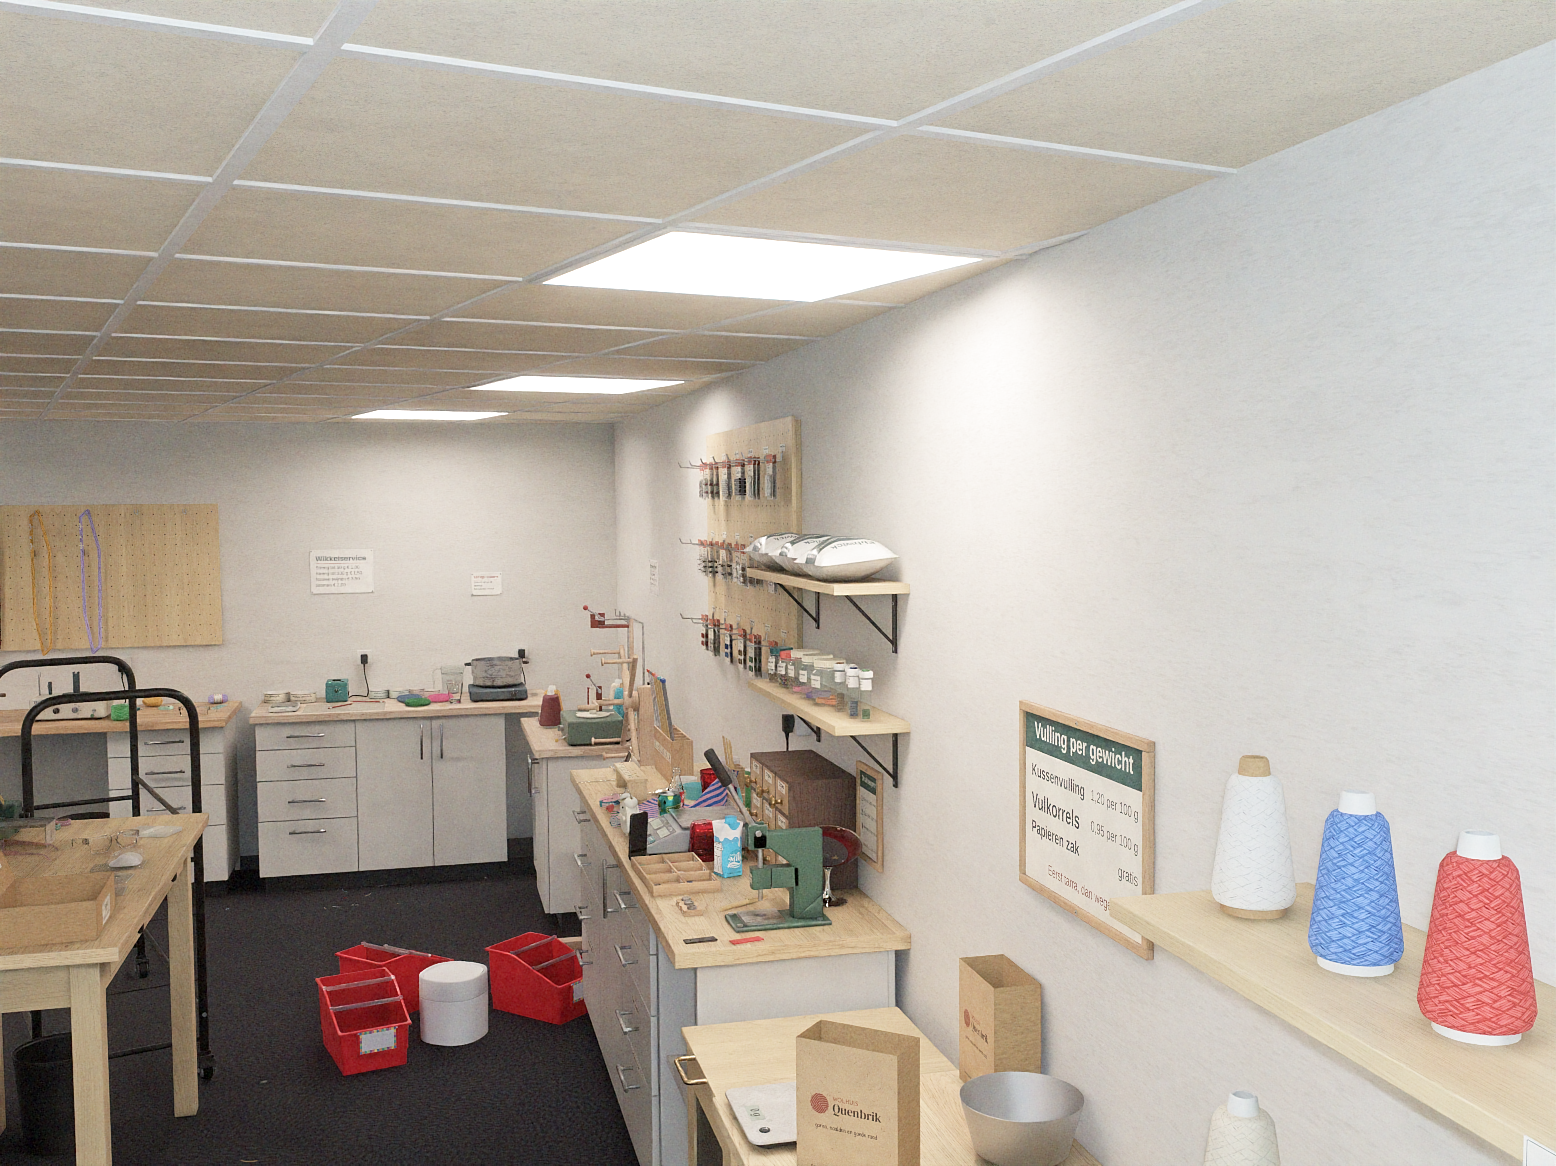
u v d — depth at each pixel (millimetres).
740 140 1683
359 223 2160
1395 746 1576
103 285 2744
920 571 3055
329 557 7378
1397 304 1557
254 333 3532
